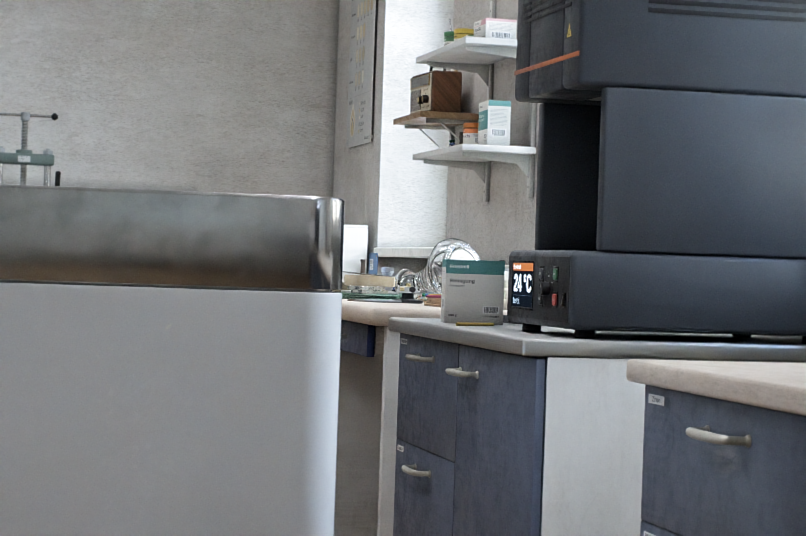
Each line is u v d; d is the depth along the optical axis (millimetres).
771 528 2208
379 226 7685
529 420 3323
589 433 3315
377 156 7743
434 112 6167
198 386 2536
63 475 2513
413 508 4134
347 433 5626
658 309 3368
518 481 3376
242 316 2544
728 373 2328
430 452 4012
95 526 2519
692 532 2442
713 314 3390
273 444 2550
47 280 2522
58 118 8396
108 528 2521
